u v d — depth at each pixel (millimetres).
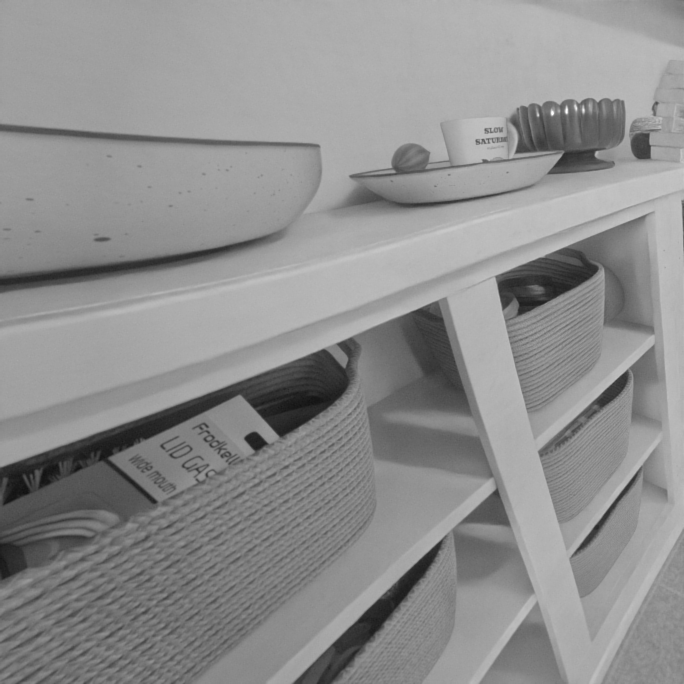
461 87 600
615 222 529
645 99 1089
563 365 523
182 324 178
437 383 576
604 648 657
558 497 534
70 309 168
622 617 707
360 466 310
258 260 235
